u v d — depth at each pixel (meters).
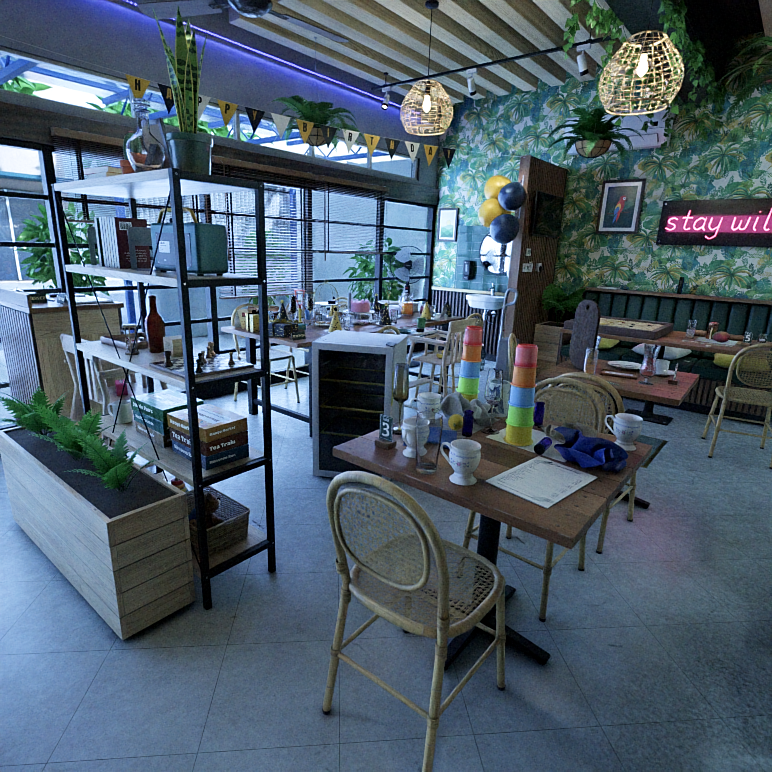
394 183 5.875
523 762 1.413
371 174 5.621
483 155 6.105
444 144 6.407
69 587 2.050
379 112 5.521
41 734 1.442
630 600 2.095
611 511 2.820
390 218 7.352
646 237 5.163
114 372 2.537
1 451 2.352
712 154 4.684
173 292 7.060
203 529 1.860
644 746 1.472
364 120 5.373
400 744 1.451
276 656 1.745
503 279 6.225
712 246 4.822
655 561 2.371
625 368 2.898
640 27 3.179
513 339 3.436
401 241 7.307
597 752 1.449
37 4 3.082
